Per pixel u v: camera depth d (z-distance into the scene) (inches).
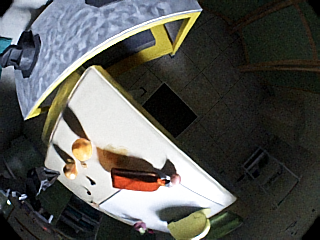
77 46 10.22
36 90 11.02
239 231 28.03
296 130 21.27
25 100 11.13
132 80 37.94
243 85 39.54
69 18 8.71
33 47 8.23
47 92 12.25
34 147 41.78
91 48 10.51
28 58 7.99
